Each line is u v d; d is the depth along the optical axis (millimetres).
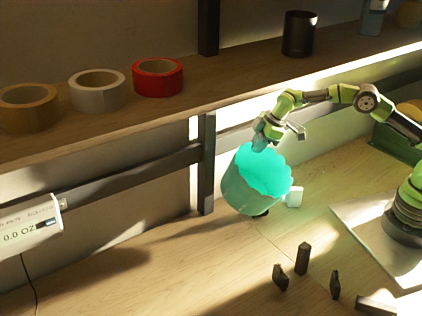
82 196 1043
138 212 1241
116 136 746
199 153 1221
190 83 922
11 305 1043
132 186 1126
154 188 1236
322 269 1176
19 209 904
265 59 1064
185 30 1054
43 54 874
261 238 1270
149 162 1125
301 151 1608
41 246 1089
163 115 793
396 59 1718
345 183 1520
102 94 770
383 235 1284
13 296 1065
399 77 1715
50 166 1001
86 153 1044
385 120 1129
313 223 1335
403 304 1087
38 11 831
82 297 1070
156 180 1226
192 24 1058
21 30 828
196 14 1052
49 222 944
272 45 1158
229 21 1123
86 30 905
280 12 1218
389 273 1162
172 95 865
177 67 869
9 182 957
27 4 814
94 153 1057
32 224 926
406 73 1735
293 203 1386
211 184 1292
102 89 766
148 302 1065
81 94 769
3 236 896
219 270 1160
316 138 1629
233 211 1370
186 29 1054
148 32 995
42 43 863
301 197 1376
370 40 1227
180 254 1205
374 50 1153
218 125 1276
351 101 1117
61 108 803
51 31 863
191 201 1360
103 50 948
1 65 835
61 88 878
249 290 1107
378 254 1217
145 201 1238
